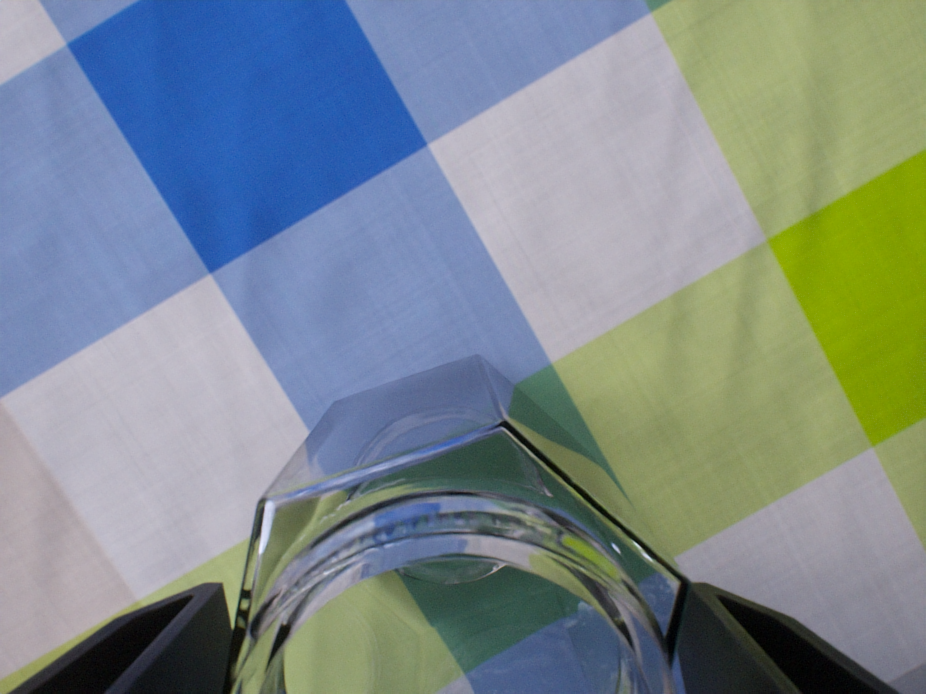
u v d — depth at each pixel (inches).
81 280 7.10
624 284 7.27
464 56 6.94
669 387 7.43
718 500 7.60
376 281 7.19
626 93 7.03
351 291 7.20
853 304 7.37
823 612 7.81
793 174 7.18
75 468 7.35
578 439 7.47
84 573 7.50
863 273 7.33
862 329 7.41
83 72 6.85
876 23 7.02
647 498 7.58
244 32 6.85
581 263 7.23
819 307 7.37
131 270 7.11
